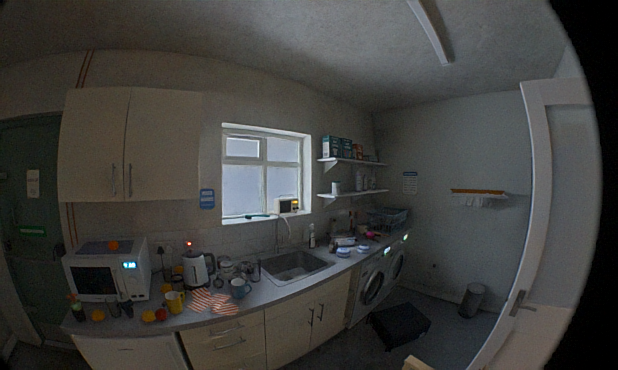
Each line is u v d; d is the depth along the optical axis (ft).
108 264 2.052
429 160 5.982
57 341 1.540
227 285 3.316
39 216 2.085
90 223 2.738
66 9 0.913
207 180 4.244
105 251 2.254
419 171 6.390
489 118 3.590
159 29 2.625
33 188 1.991
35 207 2.017
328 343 4.250
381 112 7.782
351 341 4.175
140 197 2.632
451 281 4.708
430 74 3.852
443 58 2.754
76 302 1.329
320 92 6.208
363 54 3.761
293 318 3.320
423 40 2.624
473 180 4.390
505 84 2.464
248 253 4.809
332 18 2.698
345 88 5.839
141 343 1.652
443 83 4.072
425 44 2.726
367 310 5.259
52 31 1.096
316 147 6.090
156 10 2.085
